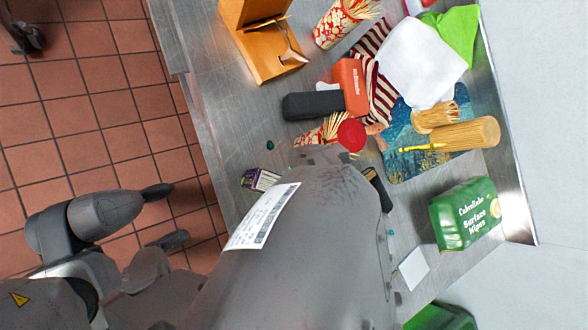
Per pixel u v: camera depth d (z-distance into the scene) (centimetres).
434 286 47.8
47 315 23.5
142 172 106.2
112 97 103.8
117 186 102.2
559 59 44.4
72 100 98.2
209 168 98.7
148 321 7.1
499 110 52.1
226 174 33.2
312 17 40.7
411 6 49.0
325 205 6.1
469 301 75.8
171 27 36.3
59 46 97.8
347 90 38.0
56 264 36.2
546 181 51.0
